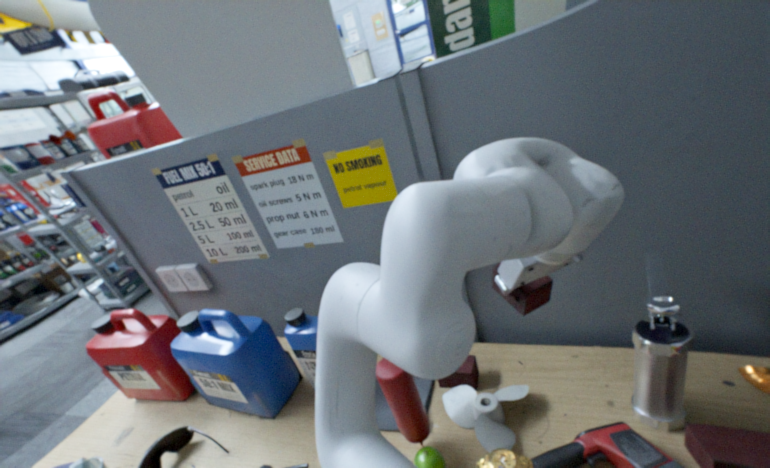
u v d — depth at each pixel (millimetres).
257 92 813
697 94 565
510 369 824
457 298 323
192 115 904
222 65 795
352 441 454
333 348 428
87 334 3870
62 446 1095
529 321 875
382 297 331
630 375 733
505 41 589
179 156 945
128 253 1249
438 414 790
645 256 645
